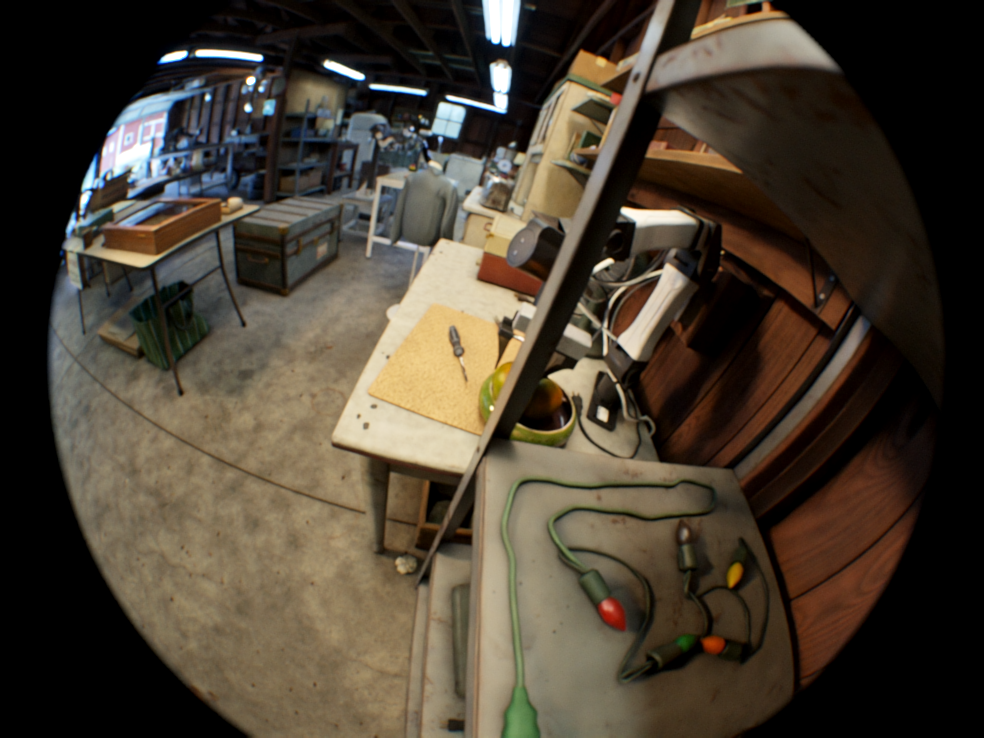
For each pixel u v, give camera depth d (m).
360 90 4.776
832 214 0.098
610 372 0.652
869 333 0.244
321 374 1.443
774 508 0.326
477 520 0.272
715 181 0.364
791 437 0.381
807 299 0.319
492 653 0.165
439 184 1.482
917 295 0.050
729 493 0.370
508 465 0.318
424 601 0.729
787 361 0.426
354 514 0.984
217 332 1.358
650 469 0.371
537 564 0.237
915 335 0.078
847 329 0.244
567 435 0.499
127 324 0.953
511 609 0.195
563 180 1.508
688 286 0.487
